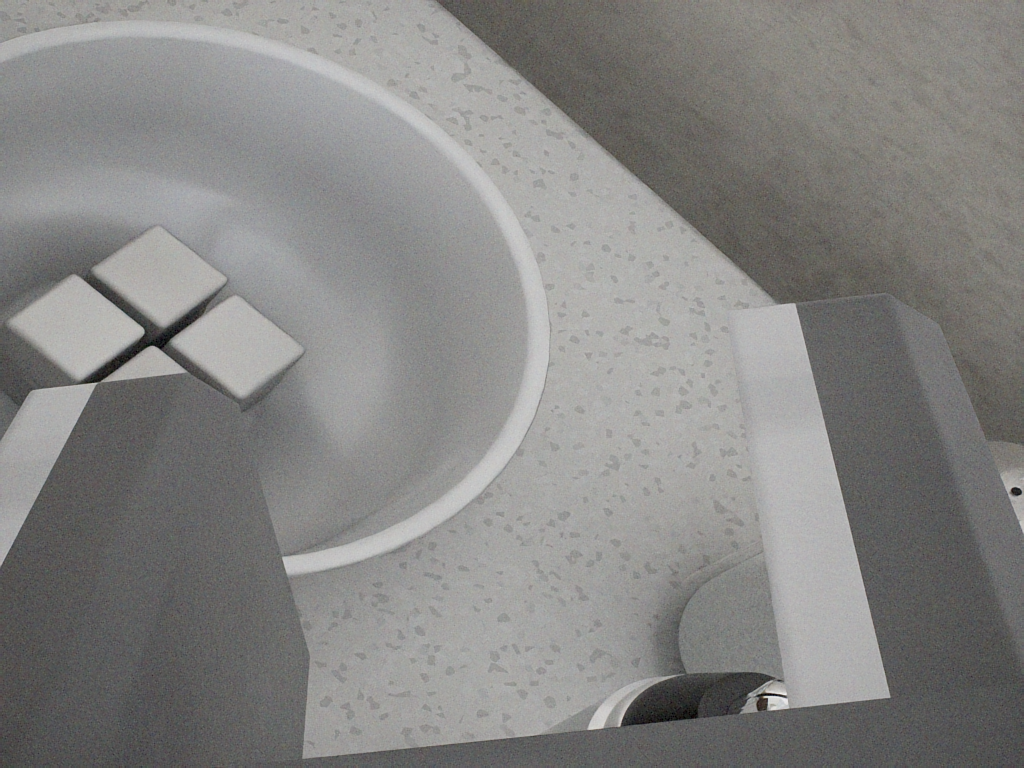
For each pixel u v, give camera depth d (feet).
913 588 0.312
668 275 1.725
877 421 0.366
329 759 0.222
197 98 1.524
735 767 0.213
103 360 1.458
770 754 0.214
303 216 1.573
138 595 0.351
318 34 1.717
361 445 1.533
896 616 0.305
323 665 1.525
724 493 1.666
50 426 0.411
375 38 1.731
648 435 1.666
